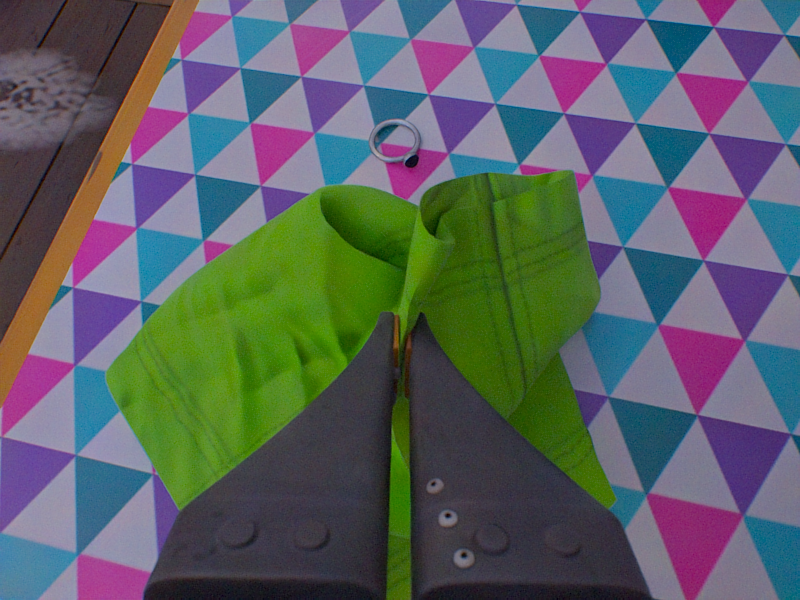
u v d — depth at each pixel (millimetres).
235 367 183
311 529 74
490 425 97
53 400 196
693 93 229
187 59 251
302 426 95
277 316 168
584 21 246
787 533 168
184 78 247
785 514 170
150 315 206
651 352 190
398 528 145
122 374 191
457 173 221
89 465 187
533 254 158
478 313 153
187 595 70
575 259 168
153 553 175
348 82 241
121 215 223
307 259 148
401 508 148
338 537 74
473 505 80
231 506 78
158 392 188
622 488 175
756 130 221
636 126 224
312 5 259
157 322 188
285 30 254
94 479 185
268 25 256
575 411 180
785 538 167
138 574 174
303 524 75
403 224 153
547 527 77
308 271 150
